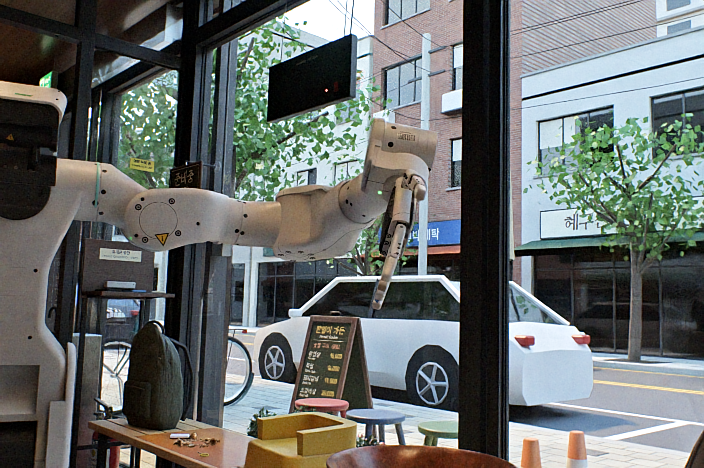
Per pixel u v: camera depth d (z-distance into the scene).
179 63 3.457
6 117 1.062
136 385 2.784
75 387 3.006
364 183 0.960
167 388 2.757
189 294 3.329
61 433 1.097
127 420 2.860
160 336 2.804
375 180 0.944
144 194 1.141
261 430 2.159
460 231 2.055
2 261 1.069
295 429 2.221
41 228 1.091
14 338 1.080
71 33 3.096
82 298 3.047
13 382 1.107
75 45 4.398
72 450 2.971
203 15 3.499
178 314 3.312
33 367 1.104
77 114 3.091
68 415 1.106
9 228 1.072
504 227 1.966
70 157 3.087
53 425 1.093
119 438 2.662
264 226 1.245
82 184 1.115
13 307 1.078
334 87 2.508
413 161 0.935
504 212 1.971
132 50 3.291
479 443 1.928
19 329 1.083
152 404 2.738
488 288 1.970
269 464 1.991
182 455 2.308
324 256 1.260
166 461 3.259
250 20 3.135
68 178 1.108
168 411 2.753
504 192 1.977
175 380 2.784
